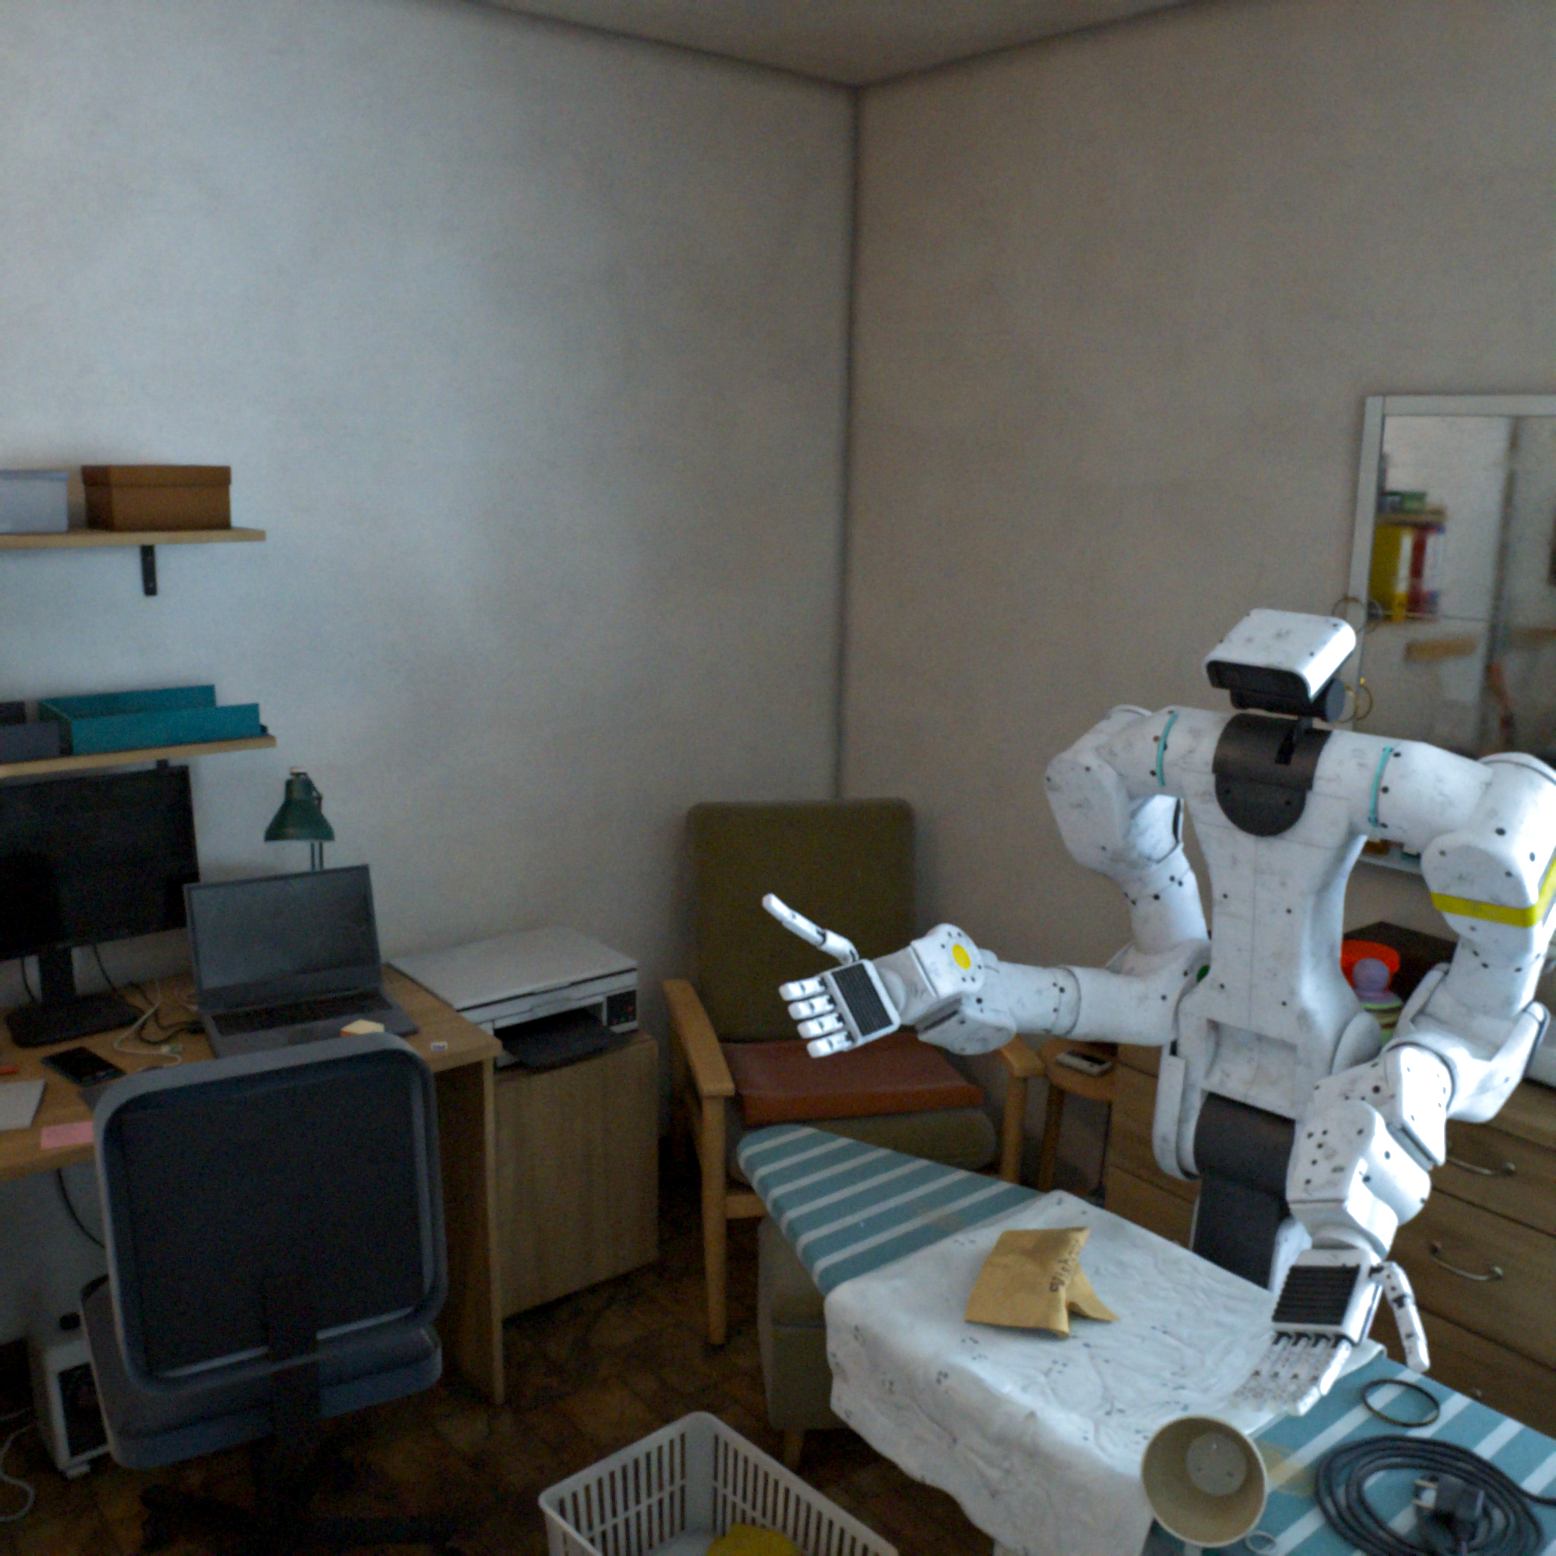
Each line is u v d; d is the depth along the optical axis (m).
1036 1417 1.274
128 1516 2.350
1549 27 2.217
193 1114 1.740
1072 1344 1.395
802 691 3.677
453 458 2.971
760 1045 3.249
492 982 2.848
